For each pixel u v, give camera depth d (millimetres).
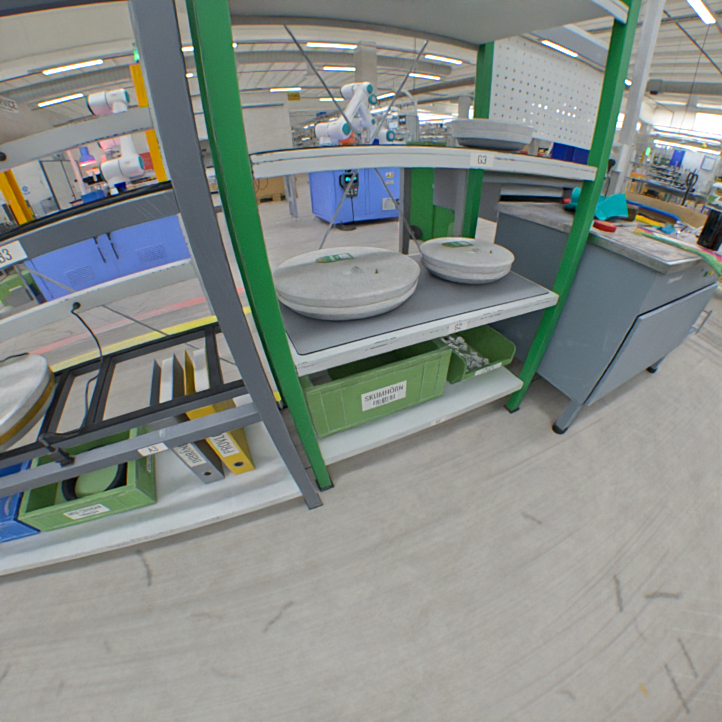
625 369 862
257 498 767
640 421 1085
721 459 886
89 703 368
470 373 960
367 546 787
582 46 676
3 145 315
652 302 658
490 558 741
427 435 1095
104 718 350
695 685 366
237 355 439
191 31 354
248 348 440
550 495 879
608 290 704
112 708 372
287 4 356
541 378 1312
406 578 711
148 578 663
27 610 505
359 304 615
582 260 739
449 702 450
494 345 1069
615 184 1113
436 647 561
